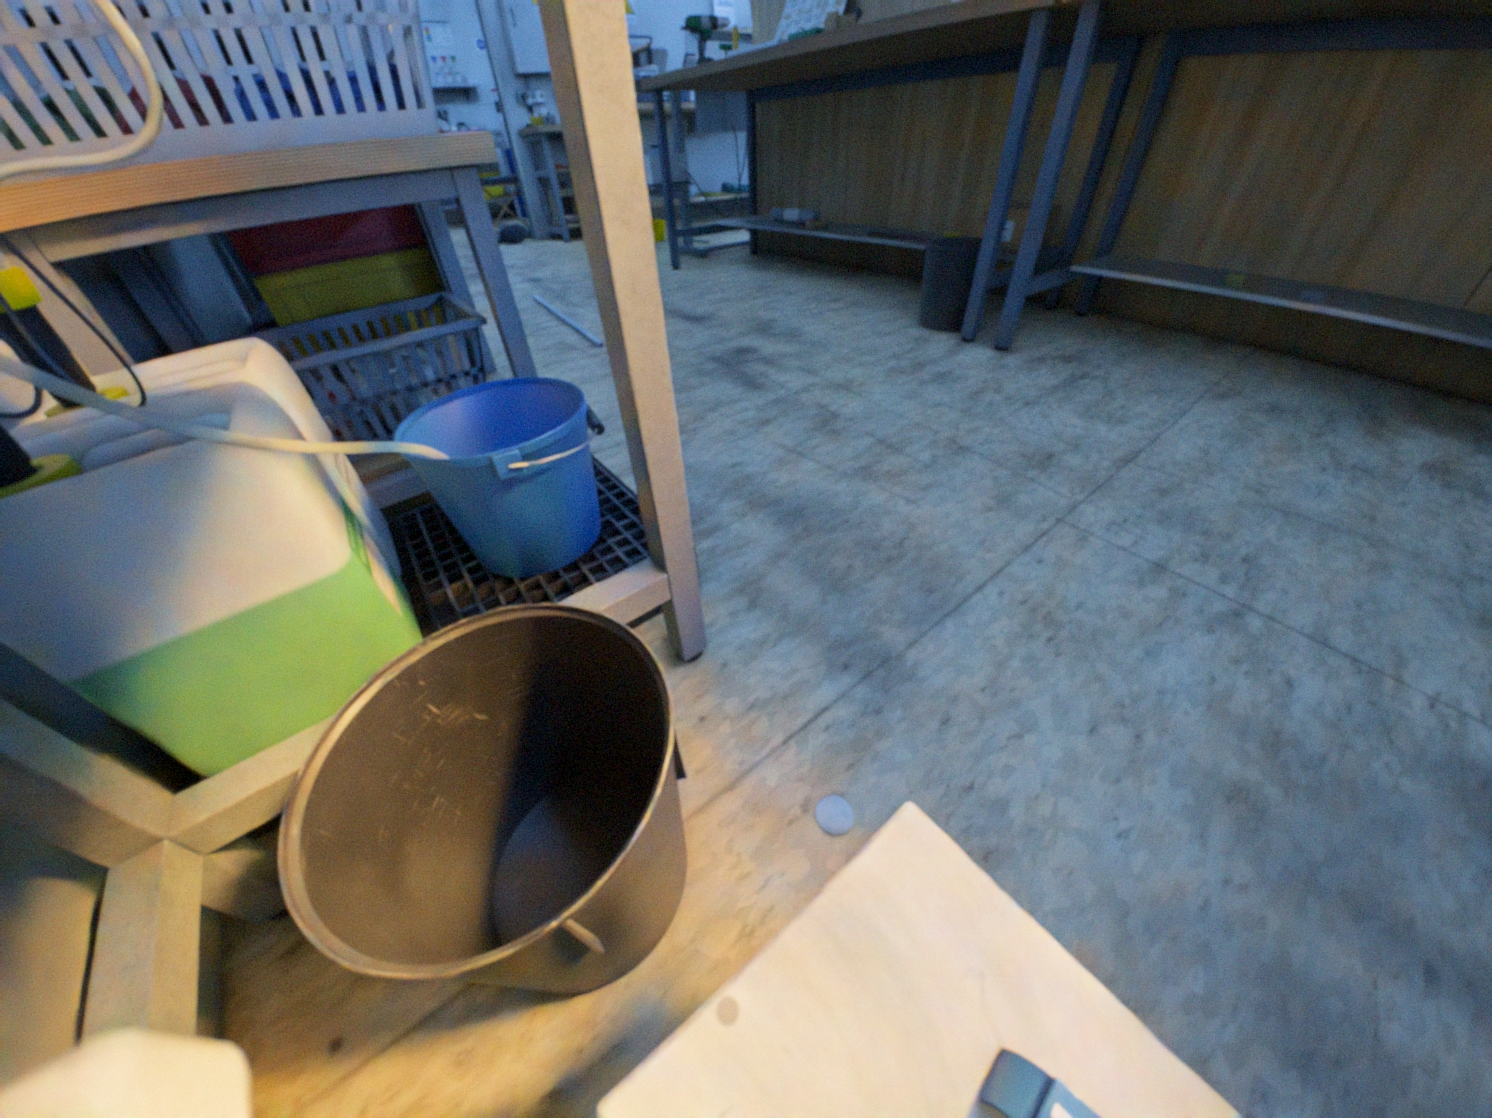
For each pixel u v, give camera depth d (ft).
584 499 2.208
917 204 7.141
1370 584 2.318
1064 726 1.860
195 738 1.398
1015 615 2.302
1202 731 1.805
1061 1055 0.642
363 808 1.075
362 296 3.750
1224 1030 1.169
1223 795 1.622
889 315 6.173
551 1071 1.194
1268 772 1.667
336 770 1.024
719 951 1.383
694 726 1.945
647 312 1.240
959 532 2.795
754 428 3.911
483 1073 1.192
